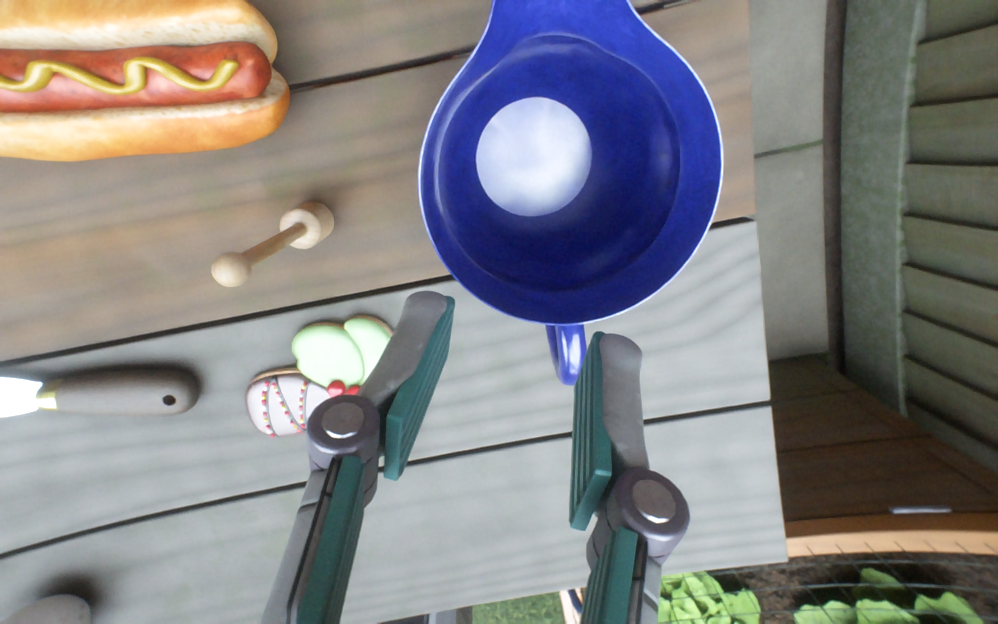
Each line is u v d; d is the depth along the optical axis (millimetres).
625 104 251
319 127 286
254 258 211
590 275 240
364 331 308
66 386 311
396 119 285
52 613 342
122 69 237
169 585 366
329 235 302
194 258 306
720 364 323
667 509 111
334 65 278
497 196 292
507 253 271
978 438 981
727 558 360
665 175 232
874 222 1061
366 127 286
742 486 346
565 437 339
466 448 340
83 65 239
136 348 321
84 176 294
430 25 273
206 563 362
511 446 341
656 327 317
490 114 279
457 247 199
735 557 360
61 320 316
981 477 864
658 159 240
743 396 329
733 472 343
